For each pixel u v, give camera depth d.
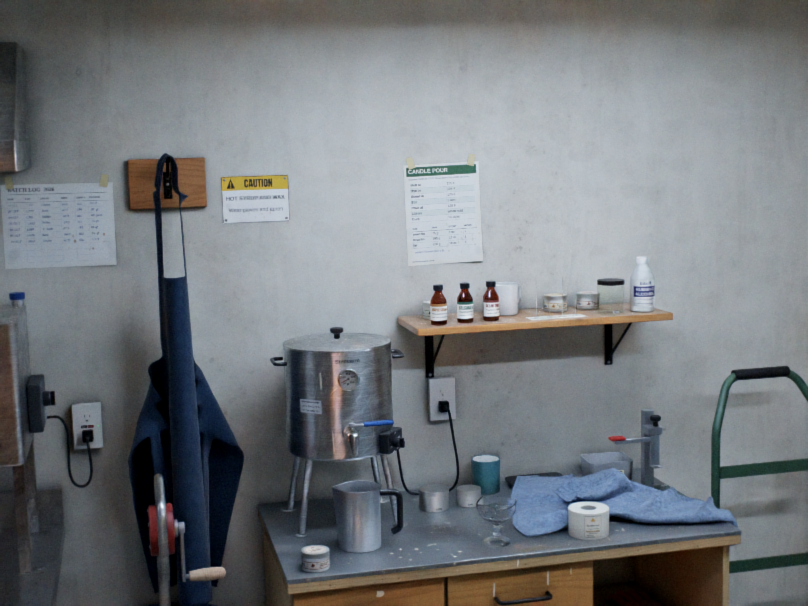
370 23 3.203
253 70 3.147
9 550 2.961
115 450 3.185
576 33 3.340
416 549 2.891
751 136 3.502
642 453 3.283
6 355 2.716
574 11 3.330
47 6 3.010
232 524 3.284
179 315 2.994
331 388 2.968
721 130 3.477
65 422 3.043
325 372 2.964
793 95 3.517
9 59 2.771
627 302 3.475
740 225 3.529
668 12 3.395
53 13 3.015
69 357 3.128
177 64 3.100
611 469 3.221
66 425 3.043
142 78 3.084
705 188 3.488
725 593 3.027
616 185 3.423
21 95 2.863
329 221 3.243
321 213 3.235
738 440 3.615
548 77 3.336
